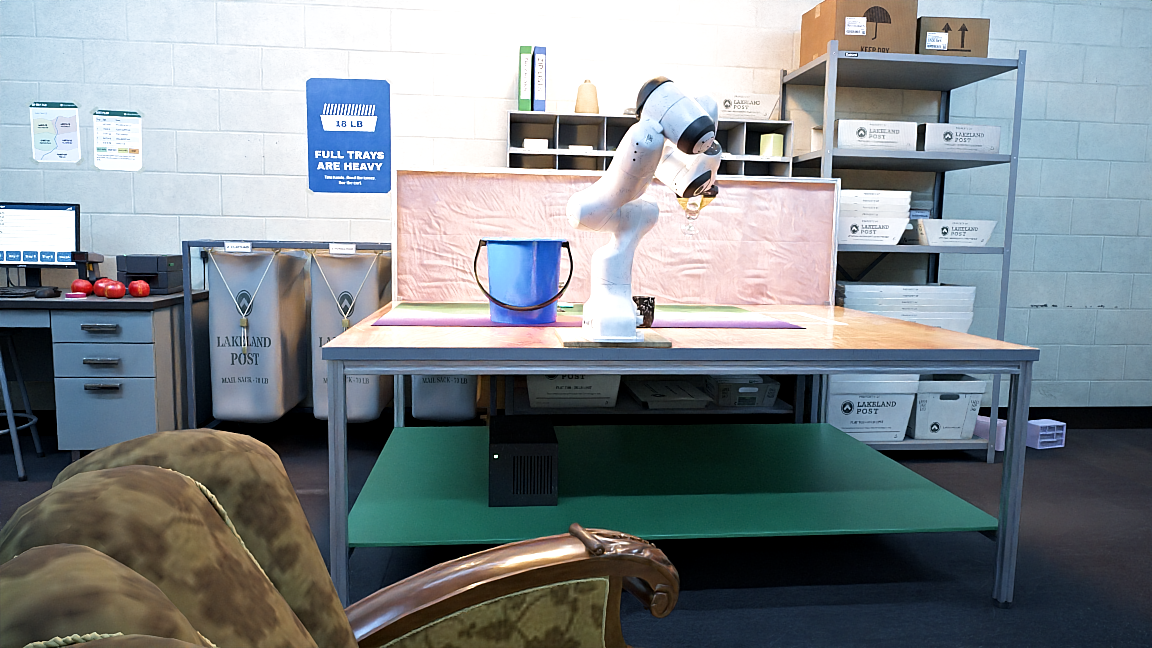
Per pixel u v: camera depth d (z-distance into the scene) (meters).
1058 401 4.282
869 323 2.638
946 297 3.556
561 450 2.854
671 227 3.245
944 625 2.064
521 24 3.760
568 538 1.125
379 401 3.357
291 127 3.701
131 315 3.024
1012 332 4.208
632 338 1.962
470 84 3.766
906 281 4.111
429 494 2.344
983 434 3.866
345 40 3.683
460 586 1.010
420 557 2.432
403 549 2.491
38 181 3.609
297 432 3.858
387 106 3.736
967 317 3.578
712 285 3.289
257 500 0.816
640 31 3.823
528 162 3.812
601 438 3.035
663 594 1.131
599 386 3.464
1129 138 4.155
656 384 3.854
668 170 2.192
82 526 0.598
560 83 3.810
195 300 3.459
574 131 3.819
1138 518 2.906
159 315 3.096
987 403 4.239
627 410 3.440
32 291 3.129
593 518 2.173
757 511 2.255
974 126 3.462
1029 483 3.309
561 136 3.815
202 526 0.697
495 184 3.144
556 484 2.260
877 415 3.555
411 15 3.702
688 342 2.066
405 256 3.133
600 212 1.970
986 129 3.472
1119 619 2.114
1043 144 4.107
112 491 0.639
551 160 3.823
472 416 3.398
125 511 0.628
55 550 0.507
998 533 2.168
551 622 1.059
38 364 3.564
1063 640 1.996
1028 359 2.074
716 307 3.101
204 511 0.714
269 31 3.643
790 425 3.310
